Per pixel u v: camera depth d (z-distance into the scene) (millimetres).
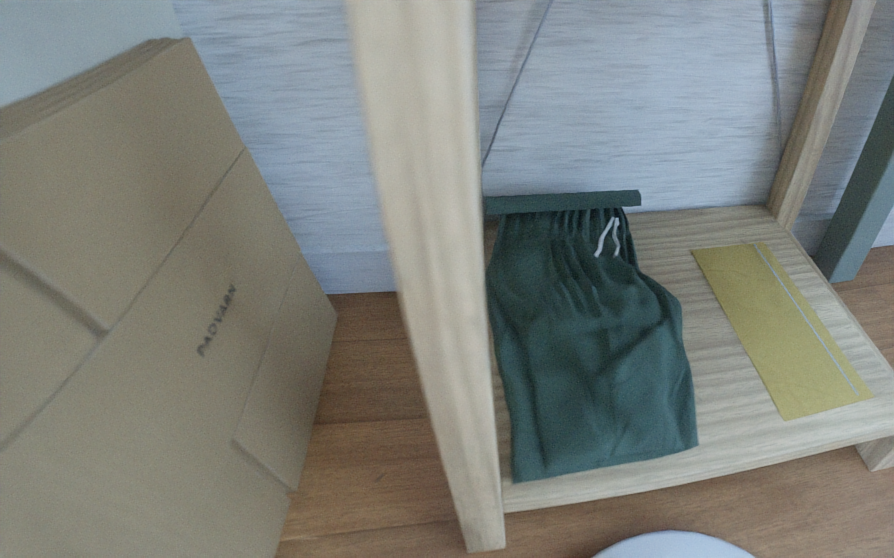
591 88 468
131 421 236
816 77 480
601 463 309
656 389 334
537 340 378
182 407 269
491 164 497
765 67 486
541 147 496
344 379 458
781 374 383
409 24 115
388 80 122
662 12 435
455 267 163
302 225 499
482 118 466
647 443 309
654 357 361
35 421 198
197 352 289
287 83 410
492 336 404
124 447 231
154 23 331
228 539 291
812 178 589
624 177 536
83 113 237
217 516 285
